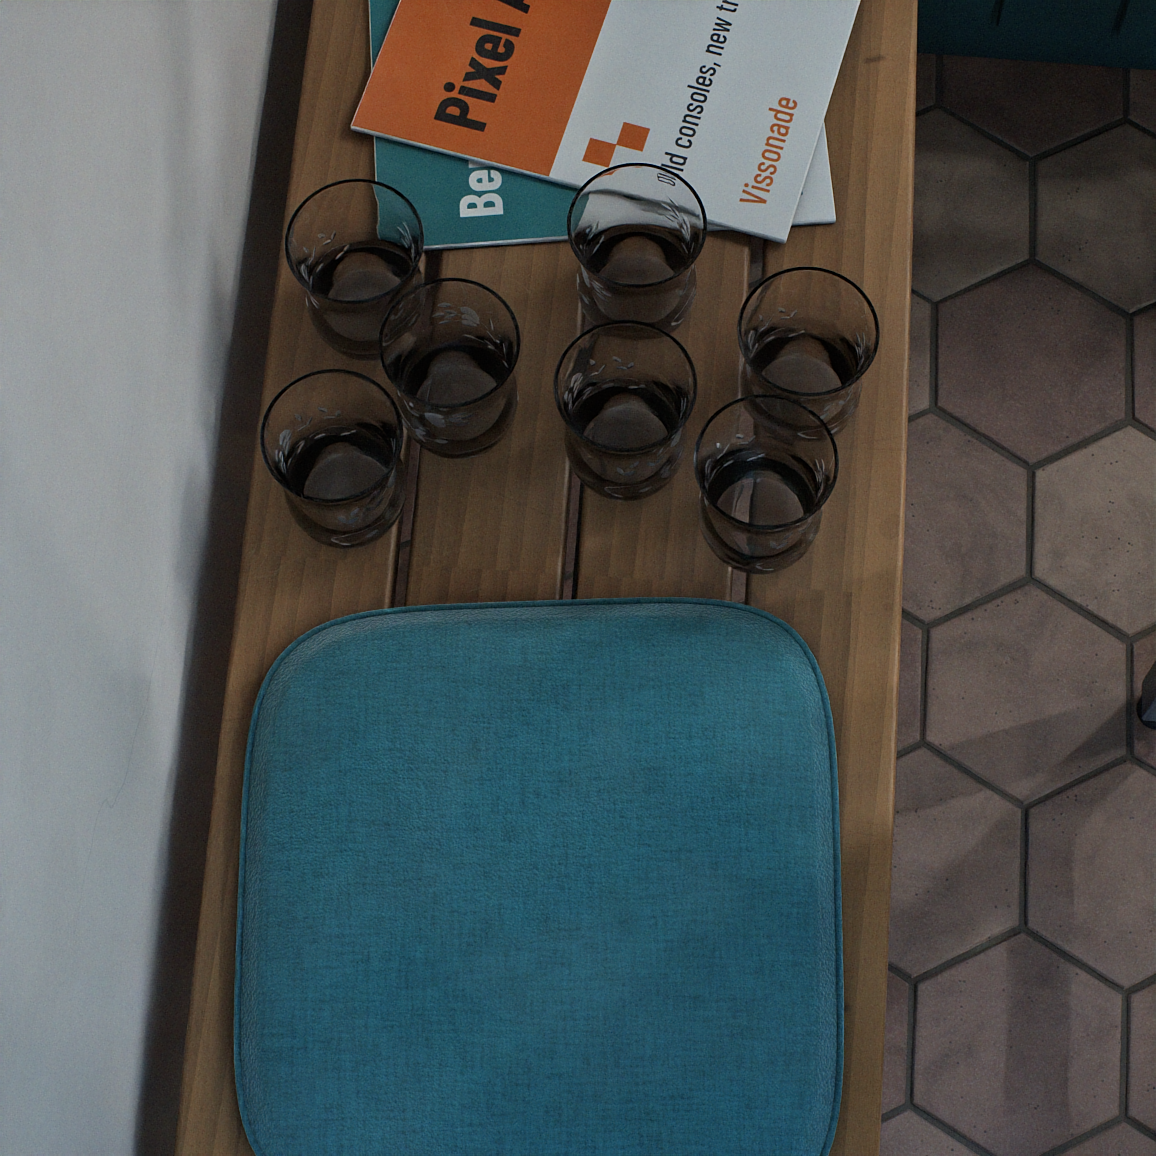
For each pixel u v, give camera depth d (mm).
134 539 1370
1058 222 2103
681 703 1461
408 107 1615
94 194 1226
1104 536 2013
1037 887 1924
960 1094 1875
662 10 1635
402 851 1436
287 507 1539
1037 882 1925
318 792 1448
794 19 1631
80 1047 1306
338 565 1527
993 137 2133
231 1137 1419
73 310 1201
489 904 1428
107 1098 1377
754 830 1438
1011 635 1989
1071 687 1974
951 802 1947
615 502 1537
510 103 1614
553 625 1484
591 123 1608
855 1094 1421
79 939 1293
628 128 1607
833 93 1624
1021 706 1970
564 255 1590
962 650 1986
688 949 1416
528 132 1607
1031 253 2097
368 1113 1390
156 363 1396
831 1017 1419
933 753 1961
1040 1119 1867
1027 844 1936
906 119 1617
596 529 1531
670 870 1432
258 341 1715
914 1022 1895
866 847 1466
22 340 1113
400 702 1463
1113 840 1934
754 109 1610
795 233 1592
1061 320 2074
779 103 1611
